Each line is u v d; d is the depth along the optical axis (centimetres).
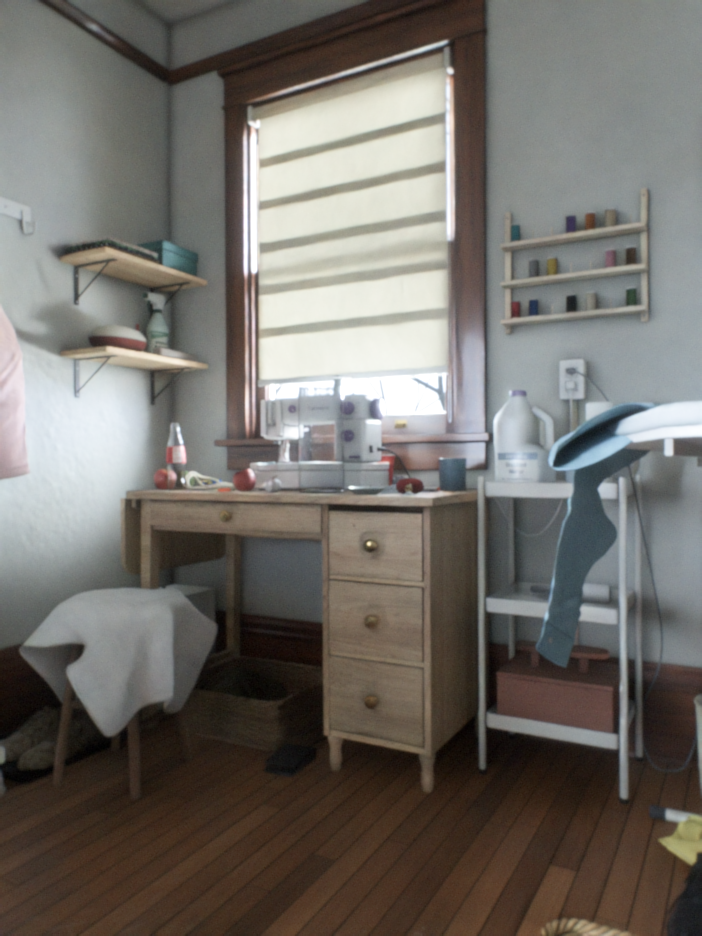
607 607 195.1
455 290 232.2
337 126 254.3
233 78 271.3
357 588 190.4
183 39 285.6
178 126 287.1
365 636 189.3
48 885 143.8
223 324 277.0
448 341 230.8
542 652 126.1
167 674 178.9
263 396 271.9
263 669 253.8
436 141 236.3
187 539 252.5
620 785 177.6
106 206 260.3
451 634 193.7
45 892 141.4
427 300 237.8
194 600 261.8
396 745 186.0
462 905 136.4
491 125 225.7
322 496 192.1
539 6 218.3
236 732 215.1
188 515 218.3
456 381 232.3
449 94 240.4
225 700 215.5
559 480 212.3
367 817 170.5
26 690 228.5
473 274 226.9
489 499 226.8
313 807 175.6
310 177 259.7
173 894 140.5
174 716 227.5
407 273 241.2
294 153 262.9
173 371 282.4
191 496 213.8
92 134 254.9
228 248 273.2
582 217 212.7
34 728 210.8
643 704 201.5
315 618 258.0
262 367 269.7
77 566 248.6
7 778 191.8
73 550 247.1
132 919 132.8
